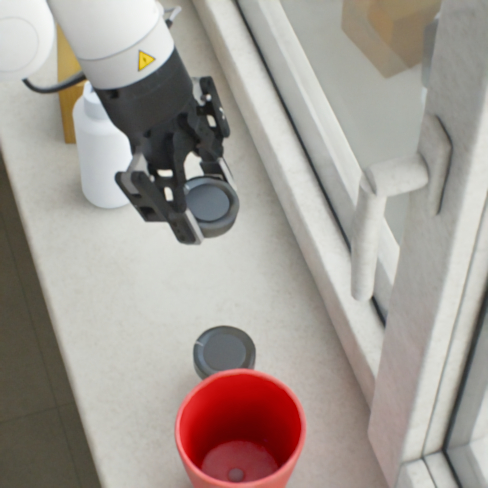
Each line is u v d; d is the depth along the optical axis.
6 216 2.484
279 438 1.192
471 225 0.856
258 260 1.340
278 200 1.382
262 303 1.312
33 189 1.386
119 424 1.236
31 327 2.351
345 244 1.291
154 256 1.341
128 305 1.308
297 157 1.350
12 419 2.249
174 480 1.205
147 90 1.098
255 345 1.285
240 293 1.318
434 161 0.825
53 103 1.451
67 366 1.272
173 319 1.300
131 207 1.375
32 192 1.383
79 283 1.322
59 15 1.067
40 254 1.340
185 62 1.487
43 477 2.190
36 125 1.434
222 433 1.211
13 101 1.452
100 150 1.298
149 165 1.153
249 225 1.364
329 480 1.207
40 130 1.430
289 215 1.352
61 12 1.062
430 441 1.094
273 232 1.360
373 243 0.880
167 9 1.176
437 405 1.046
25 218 1.366
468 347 0.986
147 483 1.203
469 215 0.847
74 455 2.213
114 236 1.354
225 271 1.332
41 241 1.349
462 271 0.898
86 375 1.264
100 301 1.310
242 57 1.424
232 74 1.435
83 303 1.309
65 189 1.386
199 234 1.186
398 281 0.989
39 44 1.003
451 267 0.889
